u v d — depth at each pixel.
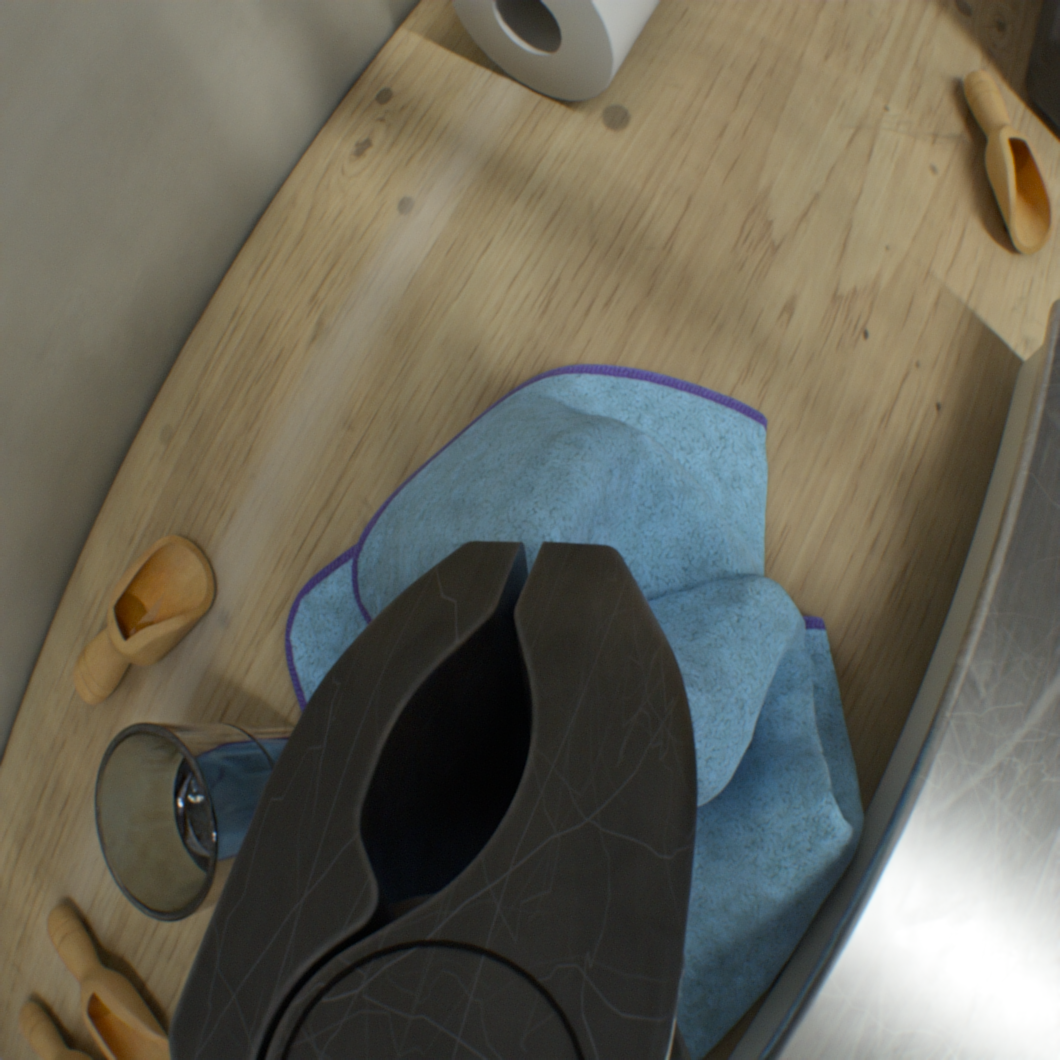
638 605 0.126
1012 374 0.238
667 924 0.078
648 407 0.253
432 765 0.121
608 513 0.206
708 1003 0.209
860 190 0.260
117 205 0.222
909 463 0.240
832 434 0.246
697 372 0.256
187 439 0.281
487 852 0.089
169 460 0.281
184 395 0.285
